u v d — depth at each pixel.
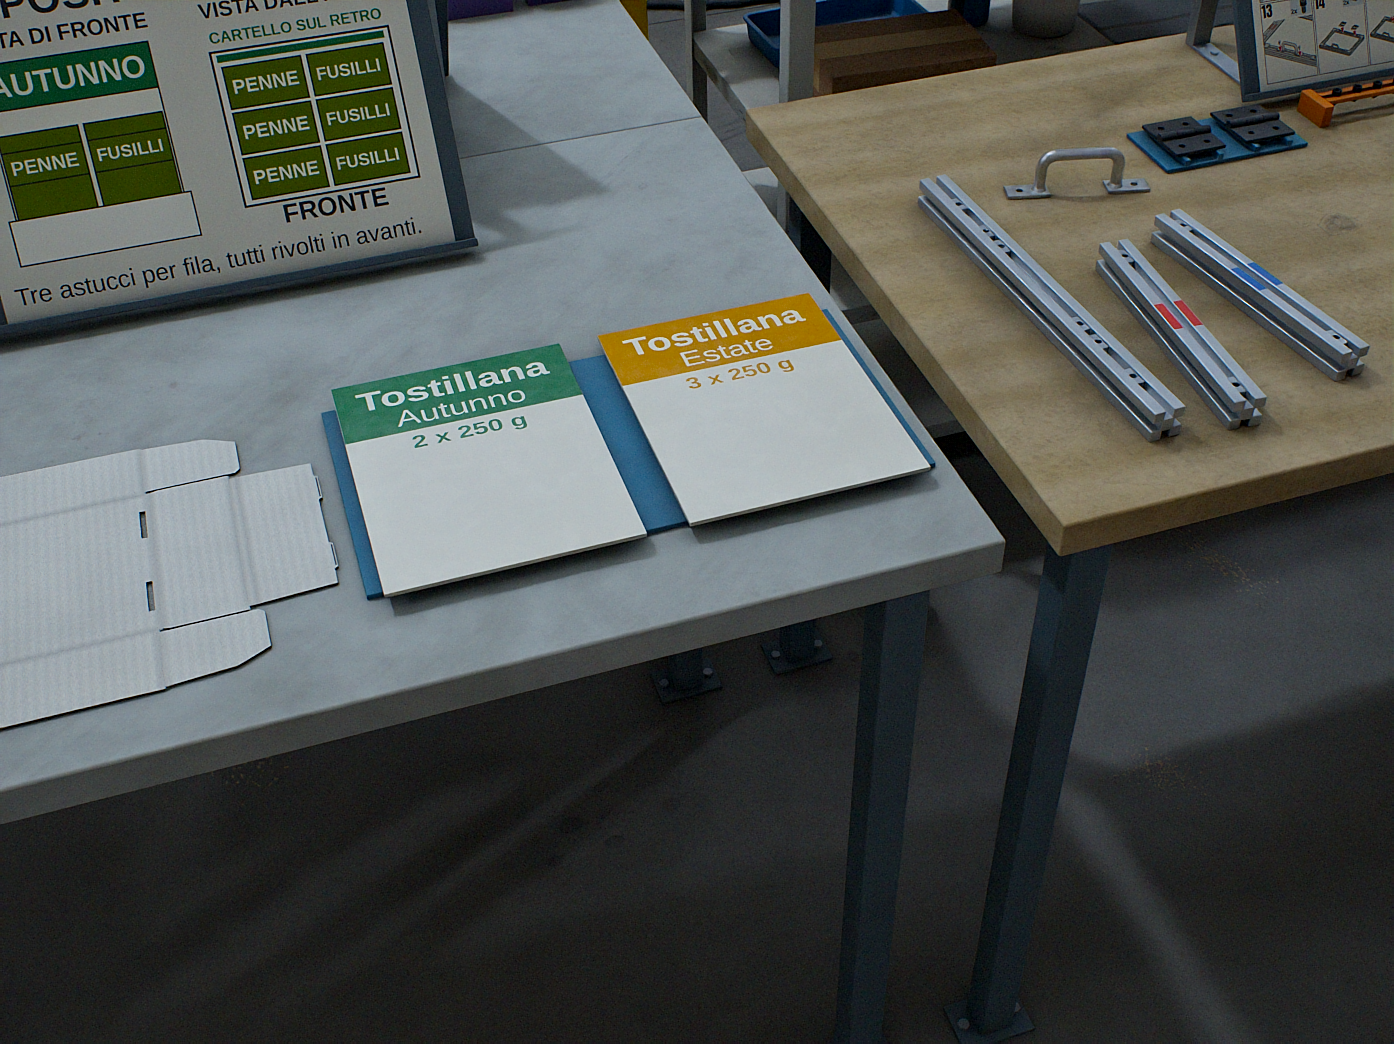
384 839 2.075
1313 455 1.302
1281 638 2.317
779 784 2.131
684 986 1.902
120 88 1.448
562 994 1.897
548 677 1.165
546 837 2.072
